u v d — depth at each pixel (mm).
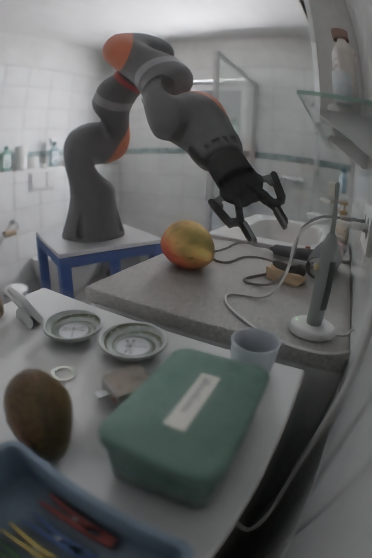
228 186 527
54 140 2200
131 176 2875
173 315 529
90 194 1009
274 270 689
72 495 169
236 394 251
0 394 309
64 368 378
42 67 1855
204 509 199
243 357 347
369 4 170
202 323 506
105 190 1033
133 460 189
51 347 422
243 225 512
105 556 138
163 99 510
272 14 1364
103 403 326
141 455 184
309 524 162
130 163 2834
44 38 1692
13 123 1872
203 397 246
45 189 2198
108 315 529
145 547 150
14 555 103
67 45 1942
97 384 357
